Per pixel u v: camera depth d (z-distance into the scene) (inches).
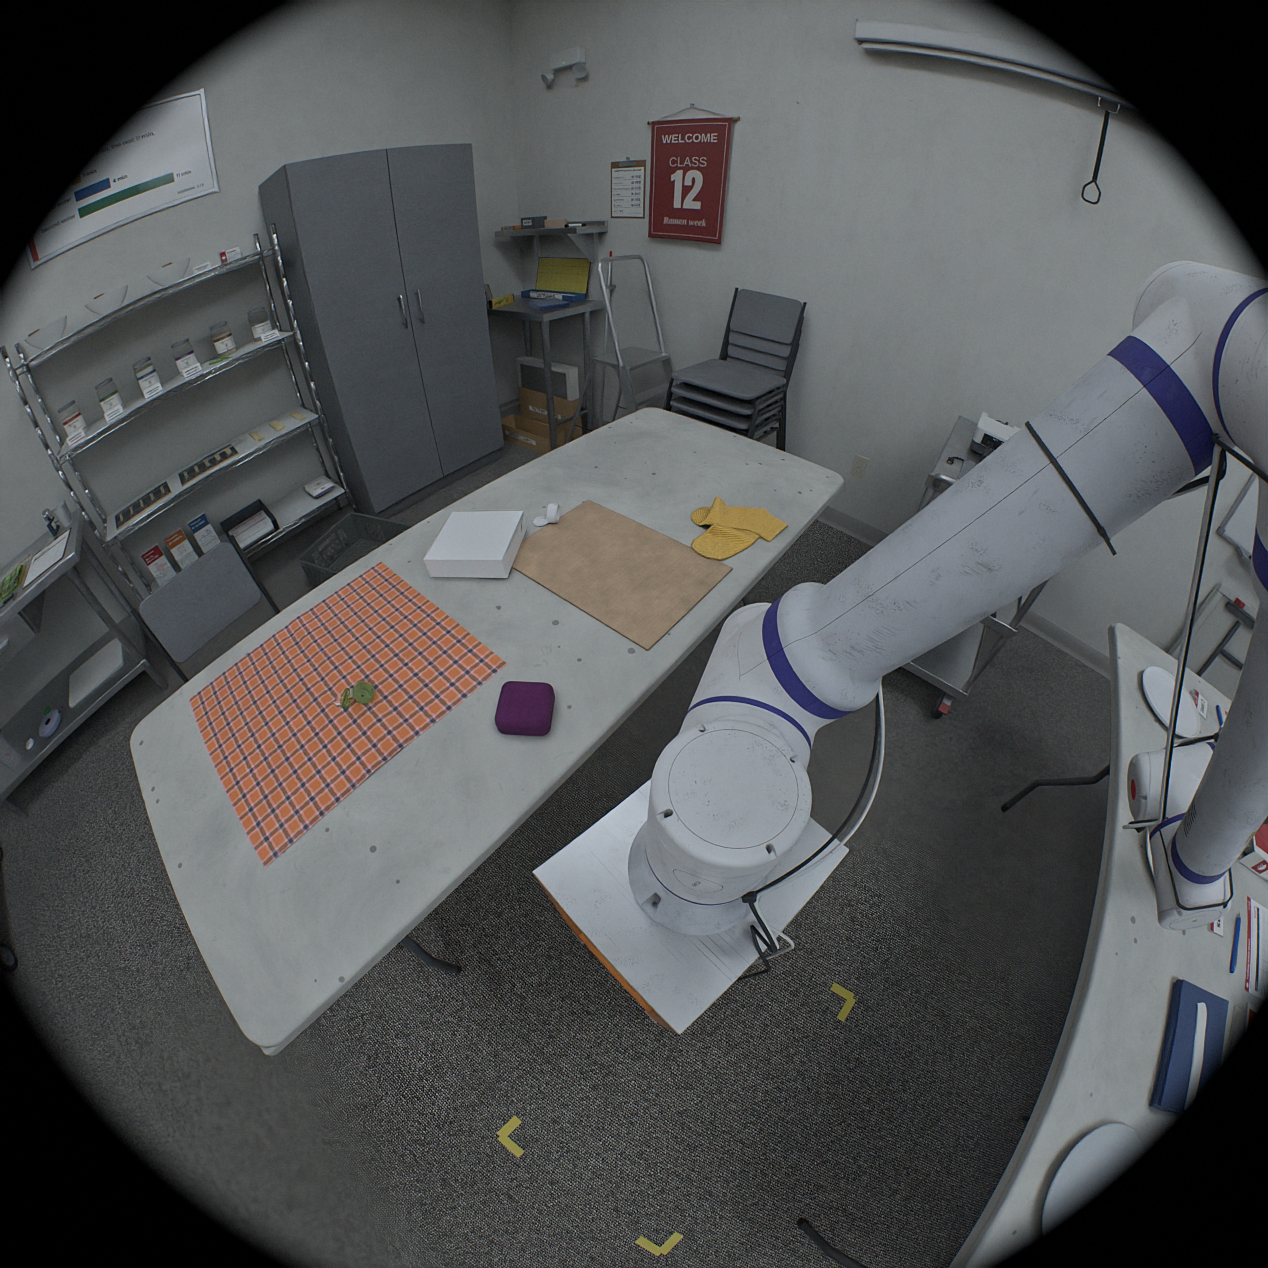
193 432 65.04
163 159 32.43
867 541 93.25
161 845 21.93
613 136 67.90
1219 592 45.83
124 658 58.35
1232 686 48.08
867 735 63.24
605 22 49.17
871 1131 30.40
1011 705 66.19
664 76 54.20
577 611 37.29
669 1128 32.42
